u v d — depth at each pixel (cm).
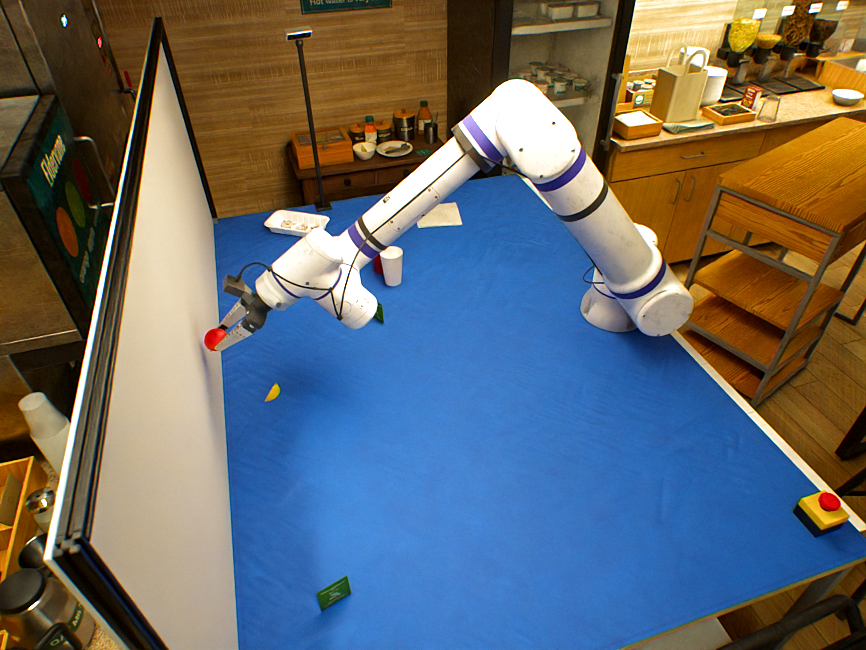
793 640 194.3
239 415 153.8
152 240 110.9
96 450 55.9
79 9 169.8
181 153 179.1
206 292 168.8
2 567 118.4
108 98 181.8
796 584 120.1
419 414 153.8
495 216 232.7
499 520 130.1
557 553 124.1
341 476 139.1
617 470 140.1
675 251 341.1
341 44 276.9
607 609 115.1
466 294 193.6
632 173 295.2
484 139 131.5
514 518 130.4
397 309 187.6
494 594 117.5
